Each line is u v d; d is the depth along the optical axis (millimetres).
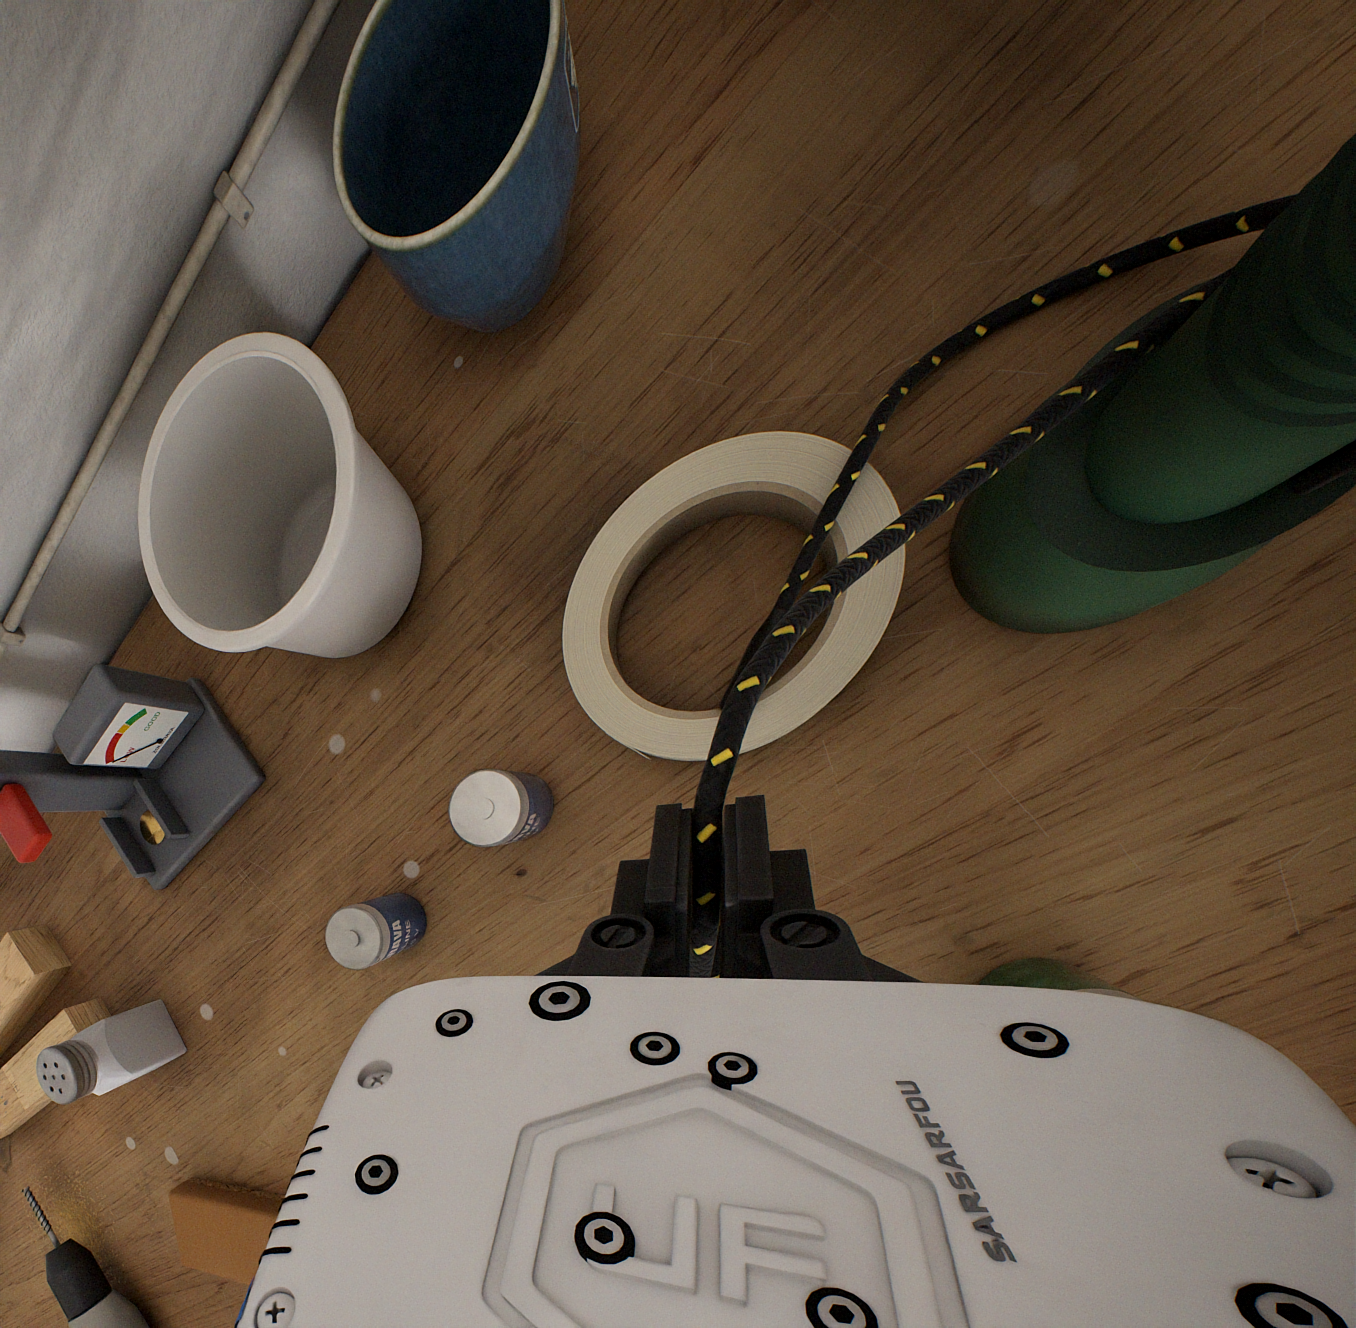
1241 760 214
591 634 279
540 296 278
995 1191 59
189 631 294
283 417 289
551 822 327
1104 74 198
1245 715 211
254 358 252
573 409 285
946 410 230
